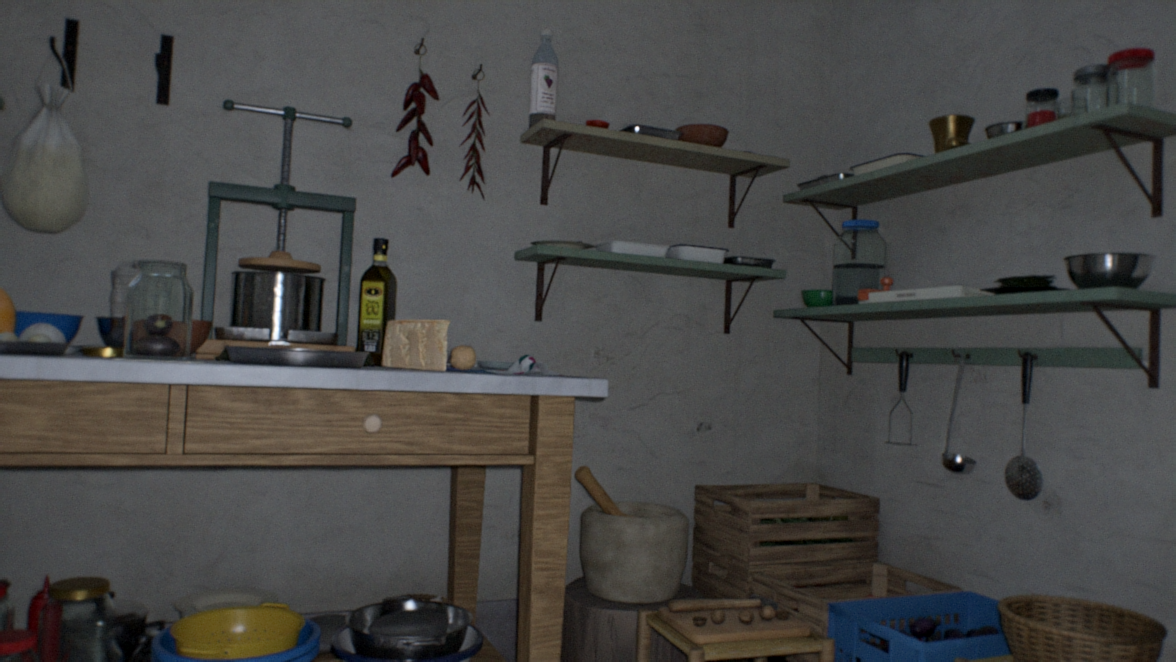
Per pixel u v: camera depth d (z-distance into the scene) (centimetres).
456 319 230.1
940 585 220.9
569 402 164.7
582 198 245.3
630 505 232.5
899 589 234.0
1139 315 179.8
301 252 214.7
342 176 219.0
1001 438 210.4
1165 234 175.6
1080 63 196.0
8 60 190.4
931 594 207.9
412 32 226.7
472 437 158.1
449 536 220.6
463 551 215.5
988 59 220.7
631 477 249.9
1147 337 177.9
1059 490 194.8
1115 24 188.4
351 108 220.1
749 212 267.6
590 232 246.1
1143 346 178.6
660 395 254.1
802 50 276.7
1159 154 177.2
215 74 207.4
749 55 268.6
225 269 207.6
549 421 163.1
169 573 201.6
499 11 236.3
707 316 260.9
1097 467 186.6
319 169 216.7
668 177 256.4
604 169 248.1
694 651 166.6
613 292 248.6
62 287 194.0
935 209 234.8
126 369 131.0
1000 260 213.8
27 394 130.5
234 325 187.1
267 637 171.0
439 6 229.7
